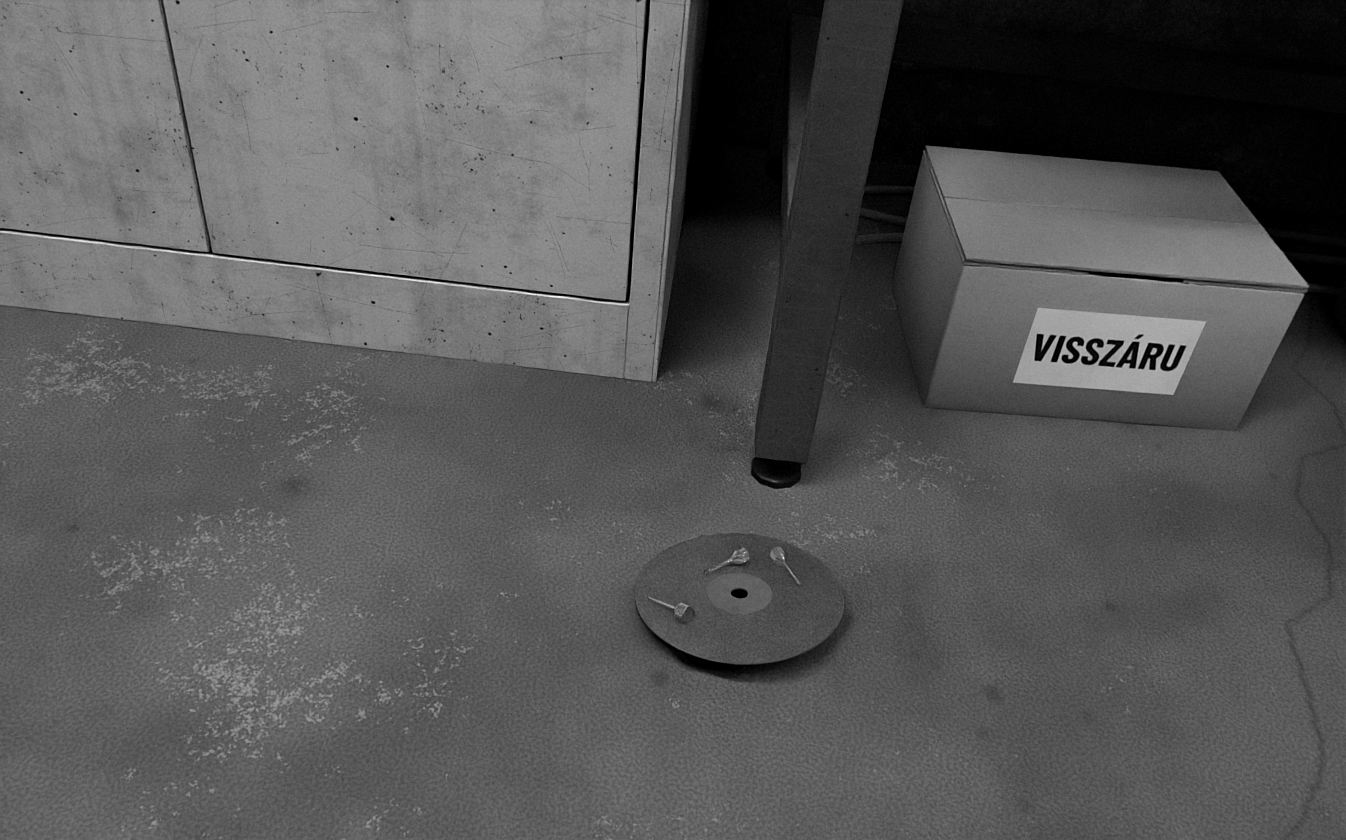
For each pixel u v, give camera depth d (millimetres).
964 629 851
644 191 934
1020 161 1120
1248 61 1280
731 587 843
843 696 792
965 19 1344
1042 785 750
